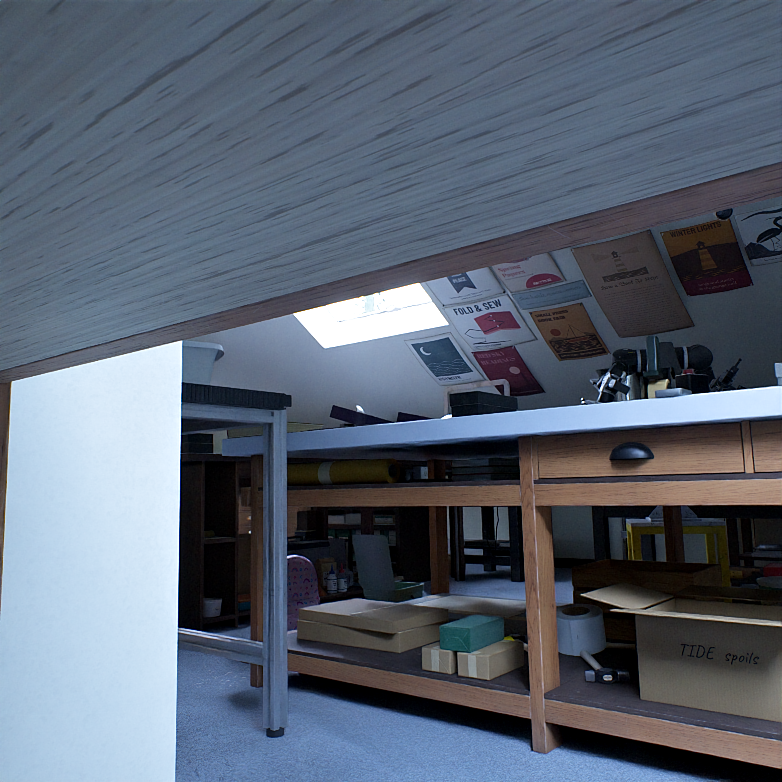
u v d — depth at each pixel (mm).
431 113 130
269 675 1944
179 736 1937
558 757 1725
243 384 6784
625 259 4110
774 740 1447
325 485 2281
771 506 3426
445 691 1937
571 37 109
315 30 106
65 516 572
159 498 638
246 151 143
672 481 1616
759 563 4768
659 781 1573
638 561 2627
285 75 117
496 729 1933
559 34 108
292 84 120
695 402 1542
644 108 130
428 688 1972
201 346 1991
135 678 603
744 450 1529
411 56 113
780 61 117
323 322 5886
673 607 1916
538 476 1822
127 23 103
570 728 1927
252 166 150
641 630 1708
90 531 586
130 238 191
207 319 282
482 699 1865
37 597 549
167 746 620
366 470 2227
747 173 160
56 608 559
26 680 537
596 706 1678
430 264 219
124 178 154
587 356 4870
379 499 2139
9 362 362
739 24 107
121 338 315
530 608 1804
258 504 2470
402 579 4777
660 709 1617
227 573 3547
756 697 1544
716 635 1605
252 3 100
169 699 626
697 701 1617
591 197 170
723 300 4133
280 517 2002
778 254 3768
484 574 5317
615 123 136
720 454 1555
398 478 2233
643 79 121
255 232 188
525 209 177
